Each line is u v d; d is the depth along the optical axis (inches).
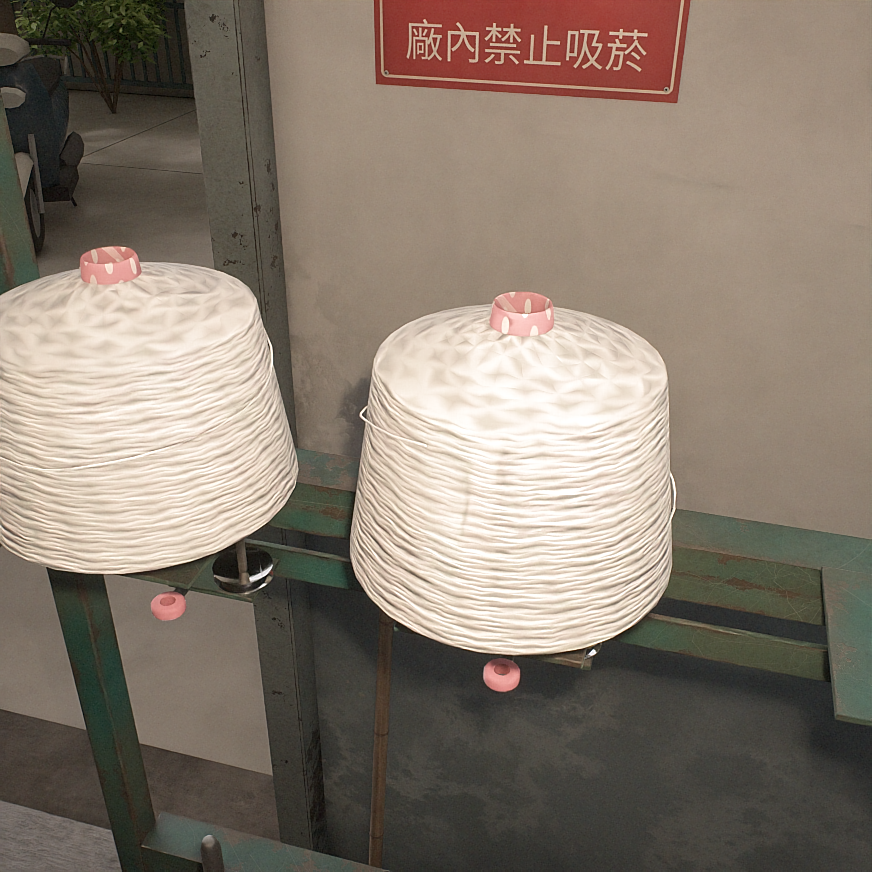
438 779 69.35
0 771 88.41
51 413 18.19
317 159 48.77
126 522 19.06
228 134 46.46
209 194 48.32
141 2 325.88
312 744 69.03
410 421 16.75
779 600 22.54
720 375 48.49
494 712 64.49
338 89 46.72
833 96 40.99
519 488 16.29
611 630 17.89
